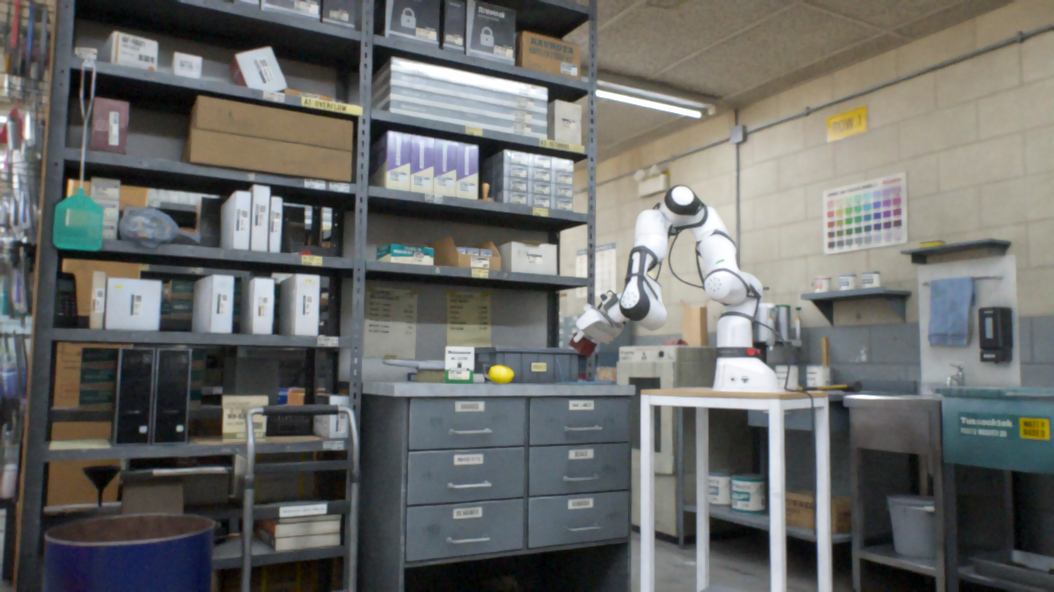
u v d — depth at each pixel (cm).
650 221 261.8
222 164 244.3
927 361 384.8
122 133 233.4
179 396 235.7
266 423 262.4
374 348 295.9
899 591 358.5
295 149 255.5
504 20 299.8
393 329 300.1
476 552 245.1
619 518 271.6
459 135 299.2
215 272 396.9
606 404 272.3
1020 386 346.2
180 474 275.0
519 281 322.9
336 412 242.3
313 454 309.3
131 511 239.5
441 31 289.6
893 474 398.2
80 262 335.7
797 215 461.8
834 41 405.3
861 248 421.2
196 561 202.1
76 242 223.5
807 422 365.1
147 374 231.8
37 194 242.0
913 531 338.3
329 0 268.5
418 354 304.4
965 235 372.3
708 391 243.7
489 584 292.5
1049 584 281.0
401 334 301.5
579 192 666.1
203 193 269.3
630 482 275.4
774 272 474.8
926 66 394.7
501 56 298.0
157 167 236.7
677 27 390.2
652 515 251.7
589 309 262.8
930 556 337.1
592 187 312.3
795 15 375.8
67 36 227.4
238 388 279.0
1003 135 359.3
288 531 249.4
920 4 363.0
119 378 228.0
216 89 246.5
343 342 260.2
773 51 418.4
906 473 392.0
